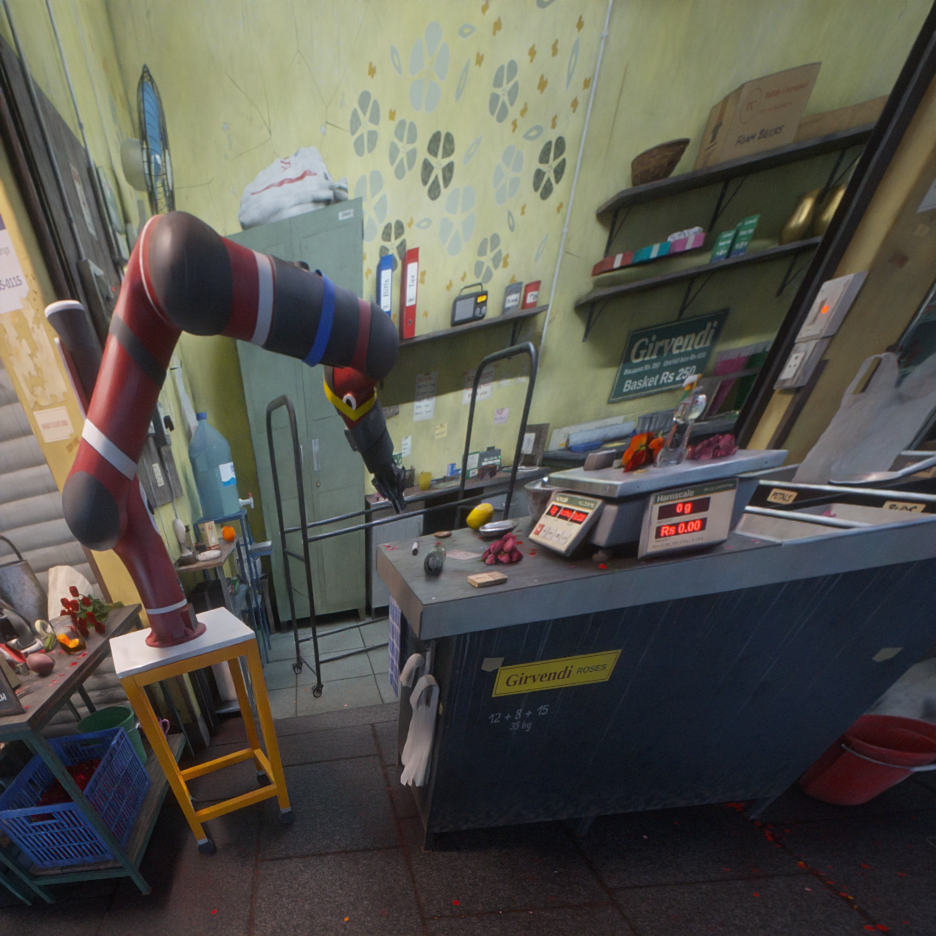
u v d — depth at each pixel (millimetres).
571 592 812
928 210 1061
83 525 871
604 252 2329
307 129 2058
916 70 990
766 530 916
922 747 1261
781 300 2459
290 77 1963
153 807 1712
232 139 2077
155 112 1580
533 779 1255
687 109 2025
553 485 937
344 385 848
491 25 1878
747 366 2576
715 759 1201
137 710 1191
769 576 793
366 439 936
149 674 1138
